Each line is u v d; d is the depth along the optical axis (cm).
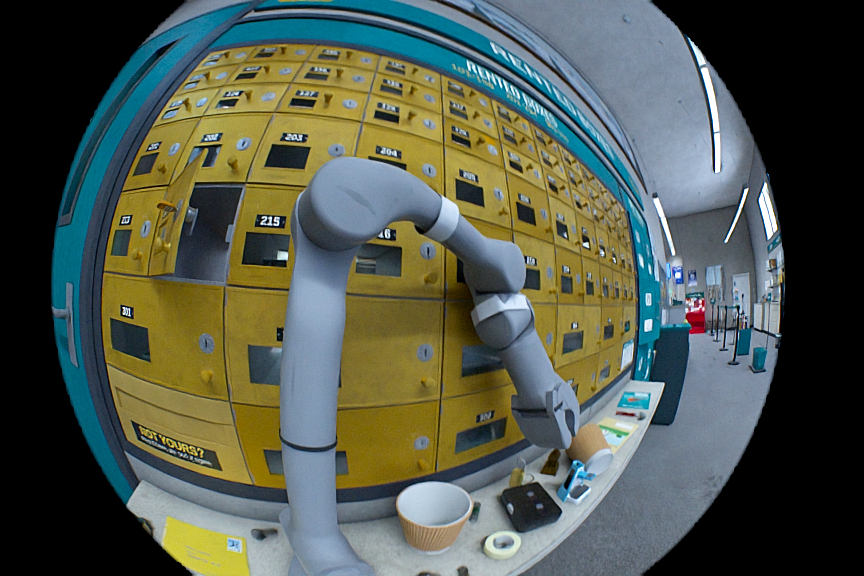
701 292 374.0
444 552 17.4
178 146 17.1
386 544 19.1
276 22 22.0
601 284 59.9
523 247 42.8
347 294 29.1
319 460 12.7
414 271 32.6
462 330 35.1
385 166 16.9
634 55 85.4
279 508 19.2
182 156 17.8
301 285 15.2
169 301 17.6
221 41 15.7
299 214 15.7
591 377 54.6
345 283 18.2
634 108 191.1
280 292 25.0
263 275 24.3
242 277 23.0
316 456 12.7
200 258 32.7
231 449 18.7
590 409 55.1
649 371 110.1
